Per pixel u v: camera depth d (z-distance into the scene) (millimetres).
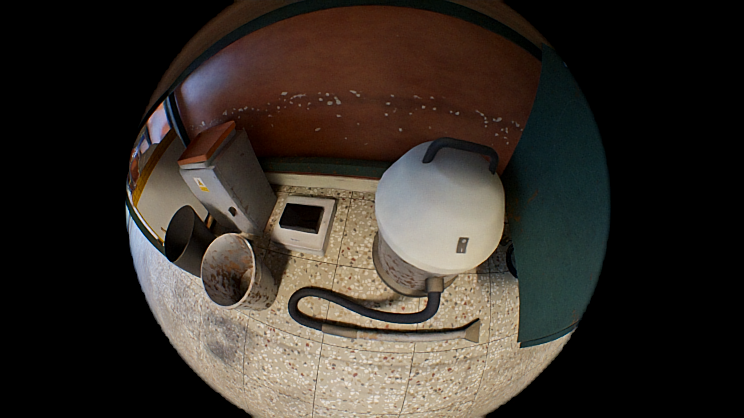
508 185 405
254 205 653
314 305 569
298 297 559
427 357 446
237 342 426
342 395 353
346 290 607
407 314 416
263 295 472
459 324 509
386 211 363
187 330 353
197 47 135
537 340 146
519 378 233
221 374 272
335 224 765
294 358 436
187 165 403
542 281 214
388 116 563
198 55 229
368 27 328
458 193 283
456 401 283
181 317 385
